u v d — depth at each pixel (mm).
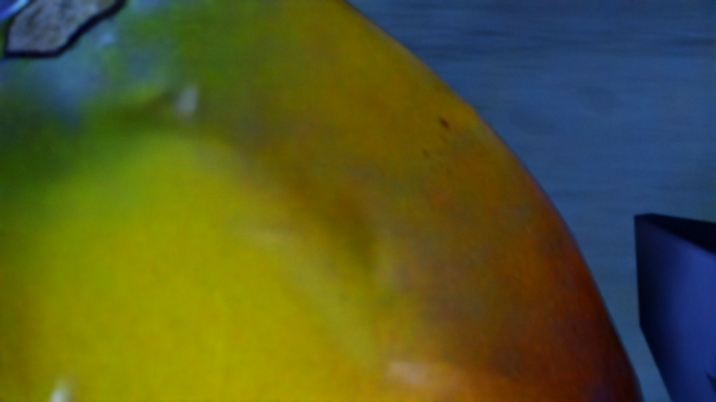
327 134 93
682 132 471
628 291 428
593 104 477
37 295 90
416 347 94
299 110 92
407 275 94
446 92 105
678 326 114
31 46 93
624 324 421
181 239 88
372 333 93
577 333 106
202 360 90
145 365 90
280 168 90
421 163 97
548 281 104
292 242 90
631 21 504
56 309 90
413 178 96
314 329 91
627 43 497
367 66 98
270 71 92
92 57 90
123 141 88
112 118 88
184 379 90
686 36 501
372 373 93
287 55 93
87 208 88
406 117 98
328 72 95
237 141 89
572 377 104
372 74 98
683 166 462
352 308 92
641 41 498
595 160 461
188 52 90
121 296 89
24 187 89
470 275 97
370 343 93
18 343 92
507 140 465
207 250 89
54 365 91
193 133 88
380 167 94
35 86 91
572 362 105
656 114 476
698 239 109
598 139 467
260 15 94
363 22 102
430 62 486
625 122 473
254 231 89
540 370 101
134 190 88
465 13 502
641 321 125
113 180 88
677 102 480
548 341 102
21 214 89
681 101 480
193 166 88
